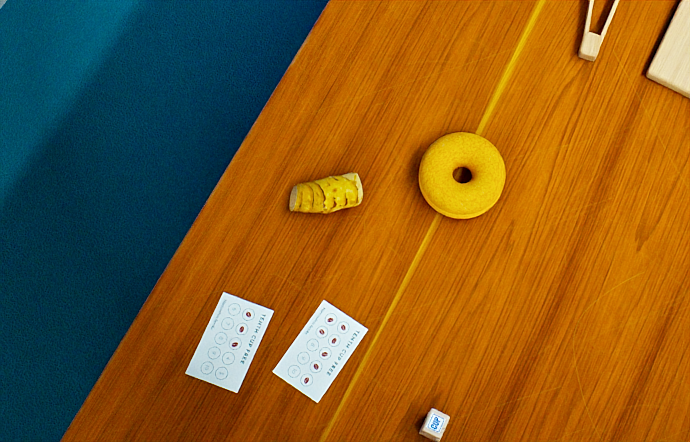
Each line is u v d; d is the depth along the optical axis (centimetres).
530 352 113.7
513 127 124.5
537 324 115.1
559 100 126.7
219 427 106.7
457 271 116.5
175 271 112.7
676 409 113.1
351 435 108.0
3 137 208.1
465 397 110.9
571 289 117.2
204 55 220.6
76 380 191.0
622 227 121.0
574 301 116.7
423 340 112.9
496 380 112.1
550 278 117.4
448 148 118.1
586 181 122.8
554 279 117.4
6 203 202.8
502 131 124.1
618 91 128.2
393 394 110.2
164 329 110.1
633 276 118.7
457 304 114.9
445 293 115.3
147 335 109.6
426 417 108.2
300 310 112.6
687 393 114.0
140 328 109.8
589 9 130.1
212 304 111.7
